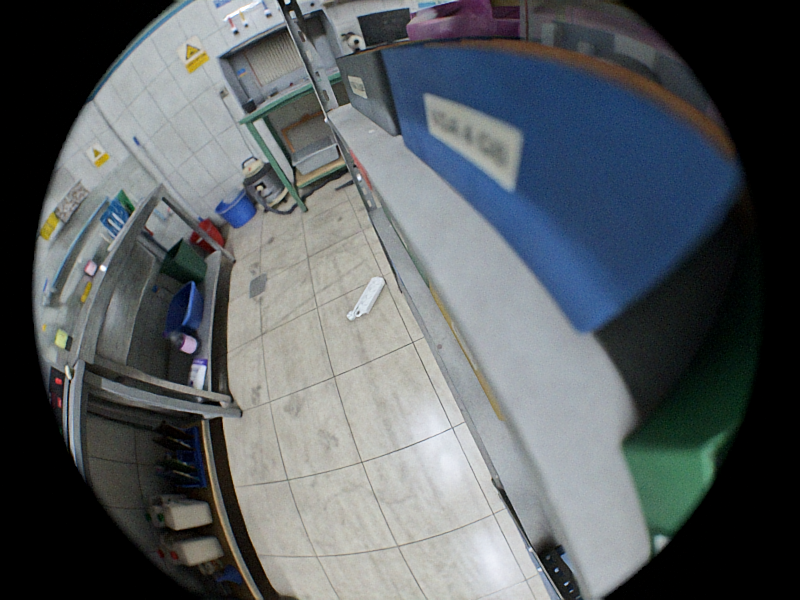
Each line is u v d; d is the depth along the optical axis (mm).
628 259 59
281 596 404
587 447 77
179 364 991
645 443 55
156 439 594
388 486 708
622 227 57
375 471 747
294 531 630
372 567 520
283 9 196
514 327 118
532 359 107
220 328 1282
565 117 56
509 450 332
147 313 986
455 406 820
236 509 689
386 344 1008
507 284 131
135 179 998
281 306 1247
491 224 151
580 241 80
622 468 64
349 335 1067
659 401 72
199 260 1292
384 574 496
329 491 724
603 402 85
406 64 127
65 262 377
